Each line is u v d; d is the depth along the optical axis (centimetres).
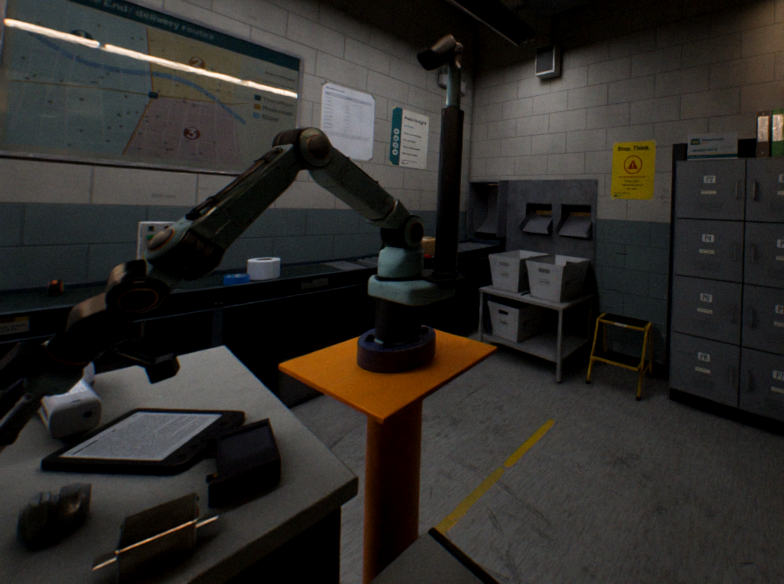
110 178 166.1
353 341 82.6
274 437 41.0
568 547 122.0
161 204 181.7
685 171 221.3
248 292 171.4
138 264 35.9
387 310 72.0
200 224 38.0
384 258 74.2
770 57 224.8
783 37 221.1
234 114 207.9
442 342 84.8
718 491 149.5
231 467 35.9
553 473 157.6
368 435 71.6
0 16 137.1
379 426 70.3
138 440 40.6
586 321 291.9
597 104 295.8
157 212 180.4
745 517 136.2
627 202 276.4
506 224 346.3
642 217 268.9
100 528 30.0
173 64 184.5
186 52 188.8
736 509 140.1
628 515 136.3
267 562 31.1
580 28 308.9
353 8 268.7
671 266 254.6
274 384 195.5
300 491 36.2
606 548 122.1
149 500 33.4
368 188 64.6
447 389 226.7
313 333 228.1
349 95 267.7
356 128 273.0
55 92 151.0
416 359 71.0
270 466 37.1
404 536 71.5
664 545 123.7
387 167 296.7
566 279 257.5
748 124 230.4
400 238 73.0
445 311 354.6
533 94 335.7
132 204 172.6
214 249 39.1
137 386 53.4
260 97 219.0
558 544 123.1
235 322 209.5
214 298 160.1
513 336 273.5
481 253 318.3
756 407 192.6
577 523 132.0
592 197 293.5
